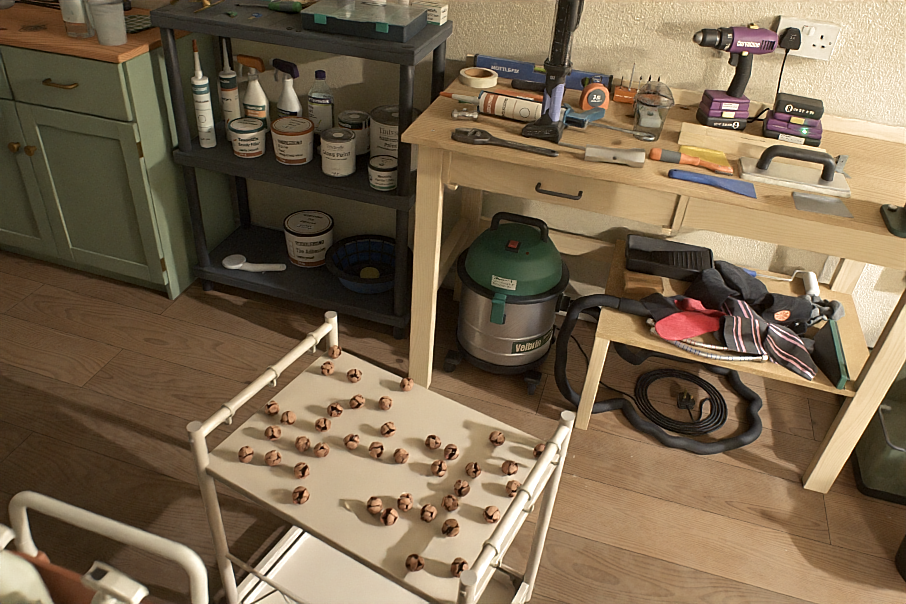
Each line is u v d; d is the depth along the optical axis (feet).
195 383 6.830
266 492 3.858
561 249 7.482
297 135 6.753
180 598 5.020
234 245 8.291
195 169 7.730
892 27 5.619
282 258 8.130
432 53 6.922
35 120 6.941
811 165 5.327
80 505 5.599
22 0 7.492
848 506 6.092
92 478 5.824
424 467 4.077
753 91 6.221
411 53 5.739
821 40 5.734
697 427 6.782
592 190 5.346
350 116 7.129
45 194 7.482
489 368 6.941
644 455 6.445
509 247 6.389
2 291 7.812
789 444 6.668
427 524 3.758
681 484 6.190
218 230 8.472
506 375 7.223
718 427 6.770
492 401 6.899
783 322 6.231
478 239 6.671
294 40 5.984
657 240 7.017
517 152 5.236
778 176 5.072
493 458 4.166
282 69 7.103
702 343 5.880
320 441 4.186
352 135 6.714
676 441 6.479
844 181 5.085
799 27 5.732
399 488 3.942
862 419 5.658
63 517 2.362
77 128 6.832
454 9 6.620
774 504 6.066
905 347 5.203
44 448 6.044
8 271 8.129
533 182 5.458
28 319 7.445
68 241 7.789
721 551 5.643
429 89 7.141
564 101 6.206
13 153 7.322
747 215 5.022
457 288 8.115
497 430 4.353
